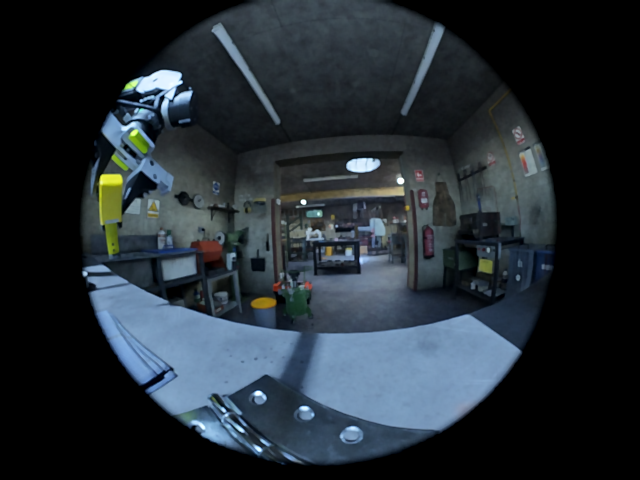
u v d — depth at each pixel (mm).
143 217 1028
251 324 1539
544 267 392
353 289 2658
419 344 90
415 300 1871
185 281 1028
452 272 2101
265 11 426
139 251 947
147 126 117
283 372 78
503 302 94
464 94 1061
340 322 1596
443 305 1539
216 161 2155
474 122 1363
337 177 4357
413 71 1014
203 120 1603
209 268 1714
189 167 1630
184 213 1595
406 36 613
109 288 122
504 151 999
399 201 8344
